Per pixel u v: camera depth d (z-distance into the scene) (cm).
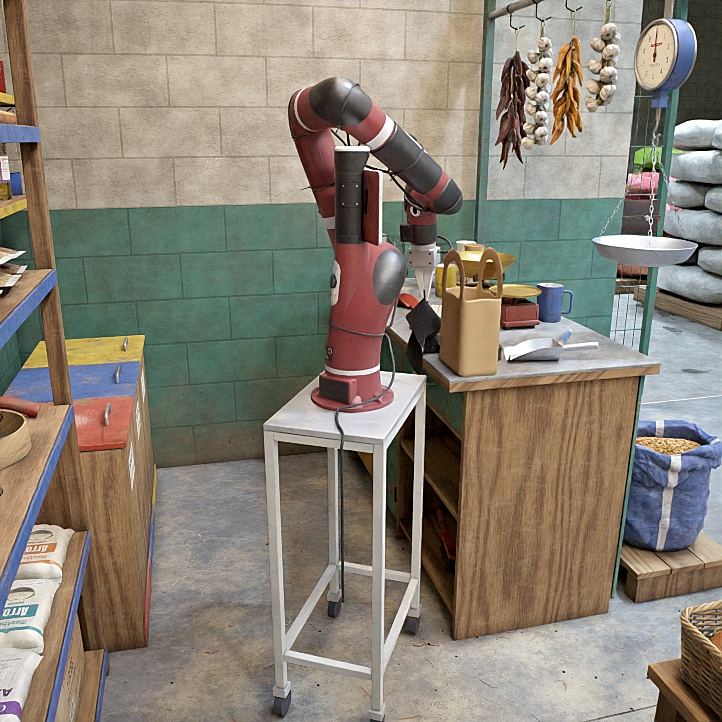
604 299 359.1
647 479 228.8
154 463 326.5
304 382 332.8
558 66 243.5
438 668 203.0
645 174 738.2
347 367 168.5
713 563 233.5
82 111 276.6
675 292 620.3
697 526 234.3
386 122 162.2
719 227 564.0
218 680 198.1
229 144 293.7
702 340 539.4
